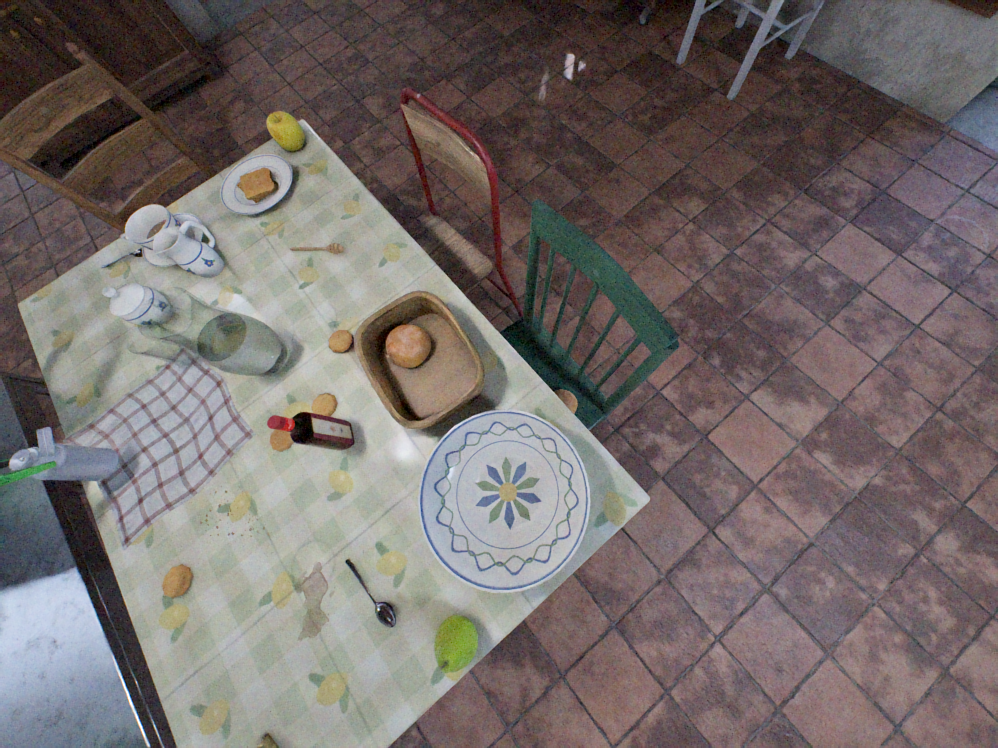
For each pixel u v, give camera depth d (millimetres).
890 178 1559
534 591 537
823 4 1668
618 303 609
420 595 550
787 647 1106
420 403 637
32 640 645
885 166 1579
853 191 1558
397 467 612
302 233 786
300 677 533
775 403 1324
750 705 1072
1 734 604
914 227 1481
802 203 1564
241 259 780
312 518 600
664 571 1197
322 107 2038
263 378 688
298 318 721
